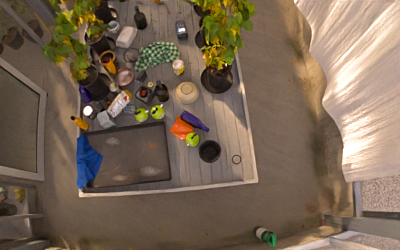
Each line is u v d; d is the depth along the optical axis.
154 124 1.675
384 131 1.263
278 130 2.475
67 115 2.502
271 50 2.677
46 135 2.451
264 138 2.457
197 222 2.277
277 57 2.658
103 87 1.707
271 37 2.717
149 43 1.845
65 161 2.391
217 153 1.588
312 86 2.553
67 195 2.312
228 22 1.014
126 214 2.286
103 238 2.225
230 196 2.333
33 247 1.857
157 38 1.855
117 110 1.599
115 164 1.638
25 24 2.045
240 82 1.727
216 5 1.332
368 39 1.303
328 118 2.284
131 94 1.605
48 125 2.477
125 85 1.704
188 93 1.676
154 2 1.941
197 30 1.872
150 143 1.671
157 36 1.859
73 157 2.402
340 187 2.111
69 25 1.041
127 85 1.715
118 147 1.664
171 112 1.723
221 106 1.734
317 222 2.266
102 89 1.707
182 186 1.614
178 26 1.839
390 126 1.200
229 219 2.284
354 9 1.289
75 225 2.244
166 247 2.220
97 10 1.681
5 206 1.972
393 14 1.019
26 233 1.991
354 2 1.248
